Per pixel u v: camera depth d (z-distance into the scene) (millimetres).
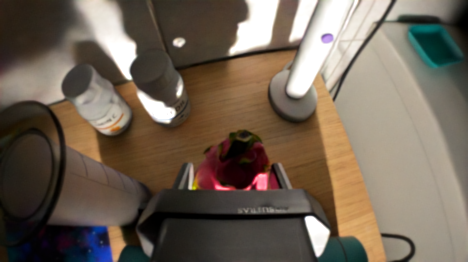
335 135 293
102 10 204
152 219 125
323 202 264
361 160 449
